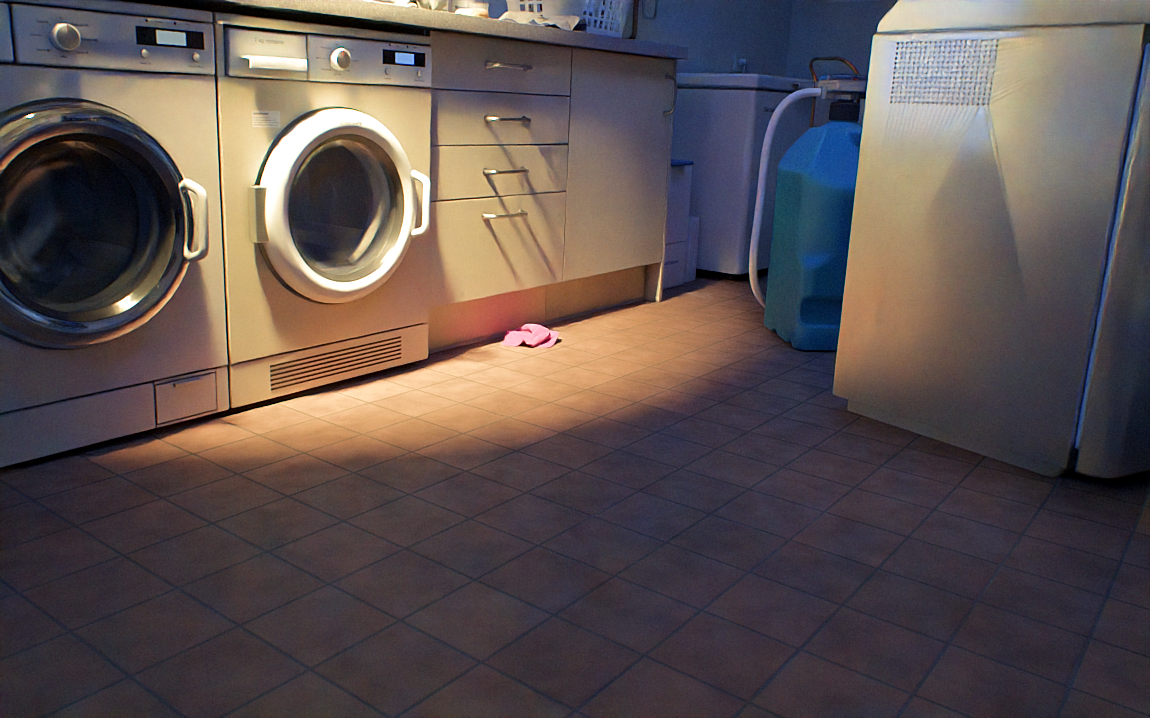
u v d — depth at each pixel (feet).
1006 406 6.305
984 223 6.288
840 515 5.493
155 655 3.859
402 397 7.330
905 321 6.845
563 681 3.799
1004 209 6.169
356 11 6.885
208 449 6.101
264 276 6.765
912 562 4.946
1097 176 5.690
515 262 9.050
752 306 11.345
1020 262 6.123
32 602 4.215
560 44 8.980
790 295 9.435
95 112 5.475
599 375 8.156
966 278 6.432
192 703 3.567
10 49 5.177
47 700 3.549
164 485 5.519
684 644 4.098
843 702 3.738
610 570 4.726
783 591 4.589
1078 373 5.906
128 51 5.695
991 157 6.200
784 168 9.675
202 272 6.364
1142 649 4.209
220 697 3.609
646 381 8.034
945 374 6.637
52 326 5.481
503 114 8.547
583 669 3.885
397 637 4.060
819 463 6.302
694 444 6.563
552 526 5.193
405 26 7.555
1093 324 5.834
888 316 6.953
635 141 10.340
